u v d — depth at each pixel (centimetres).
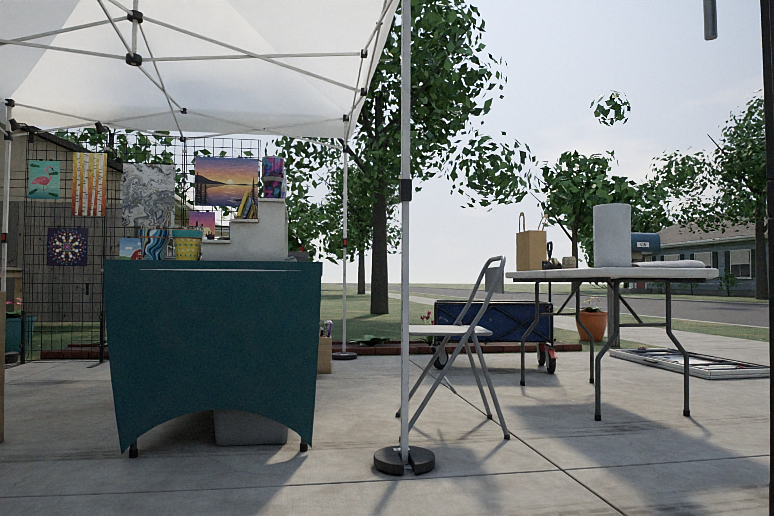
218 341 196.0
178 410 199.8
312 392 203.5
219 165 442.8
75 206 423.6
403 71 196.9
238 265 193.4
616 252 248.2
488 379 227.8
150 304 189.6
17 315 473.7
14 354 420.3
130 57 309.5
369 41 301.1
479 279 265.6
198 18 375.7
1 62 373.9
